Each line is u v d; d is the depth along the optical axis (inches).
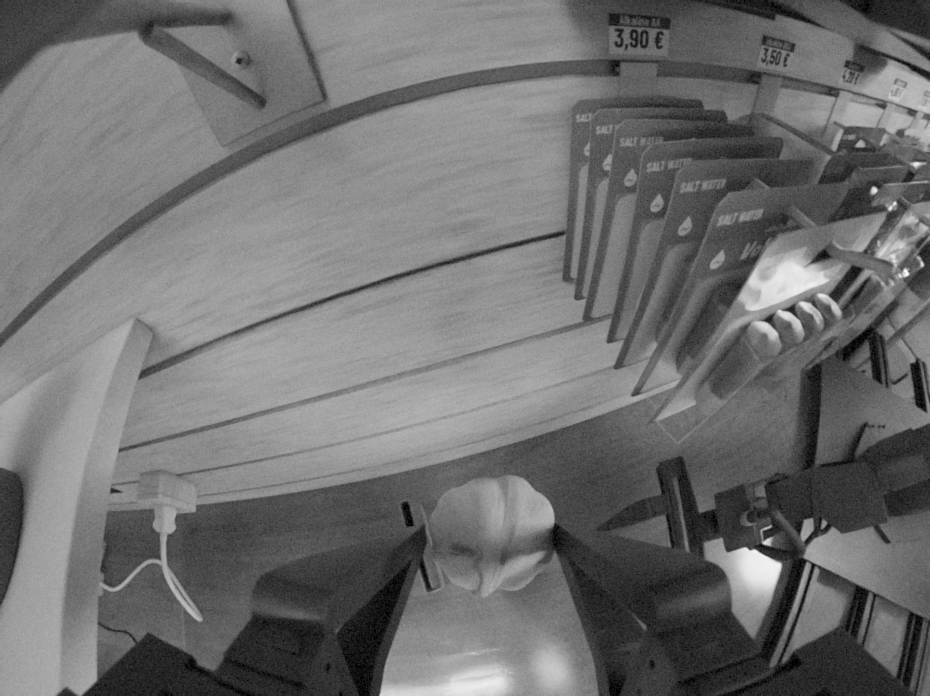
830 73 4.13
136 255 5.21
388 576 3.36
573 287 9.41
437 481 18.42
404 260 7.46
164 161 4.11
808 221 2.72
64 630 2.15
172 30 2.53
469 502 4.59
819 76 4.27
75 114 2.70
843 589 8.88
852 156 3.28
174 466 13.43
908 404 11.62
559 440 18.58
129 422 9.67
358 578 2.68
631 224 4.71
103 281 5.27
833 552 9.54
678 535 9.75
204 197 4.95
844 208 3.64
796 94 4.80
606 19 3.87
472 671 12.09
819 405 14.35
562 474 17.44
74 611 2.49
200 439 11.72
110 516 18.99
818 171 6.91
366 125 4.91
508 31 4.01
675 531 9.96
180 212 4.97
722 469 15.36
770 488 9.00
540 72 4.89
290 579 2.35
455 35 3.97
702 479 15.40
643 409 18.56
